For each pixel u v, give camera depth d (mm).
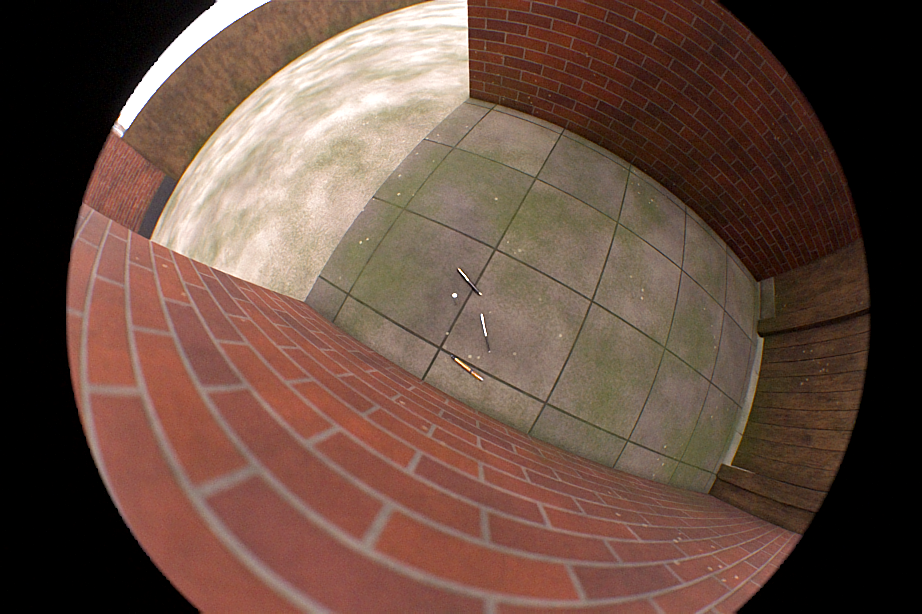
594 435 807
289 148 1128
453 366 869
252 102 1461
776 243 569
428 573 112
